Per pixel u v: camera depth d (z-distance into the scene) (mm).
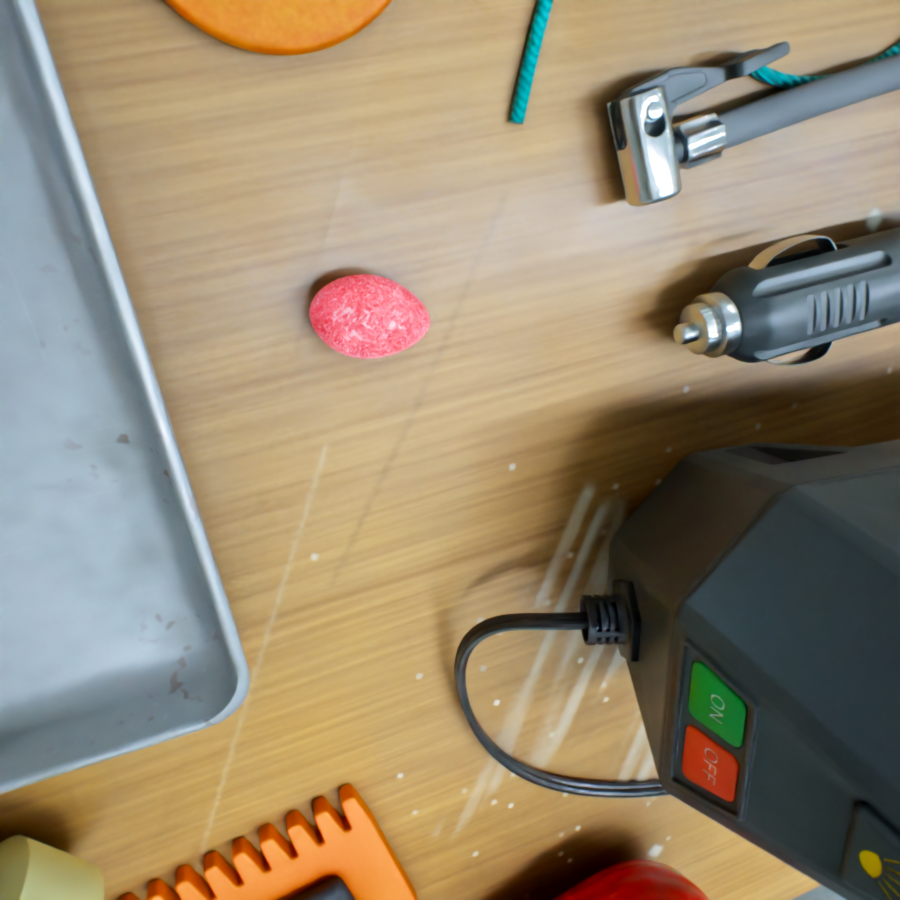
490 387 175
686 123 156
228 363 154
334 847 200
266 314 153
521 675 208
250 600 174
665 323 183
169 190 140
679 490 173
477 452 179
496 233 162
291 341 157
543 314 172
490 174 158
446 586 190
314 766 197
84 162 117
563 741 222
